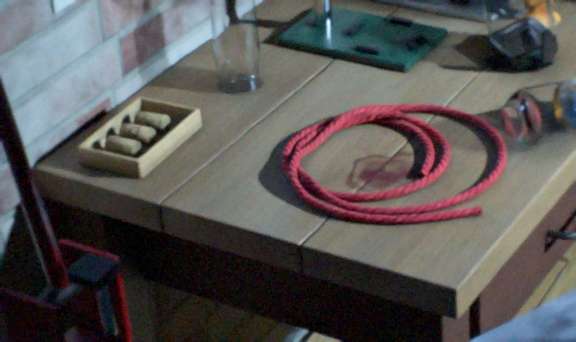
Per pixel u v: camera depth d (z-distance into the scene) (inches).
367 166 78.01
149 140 80.65
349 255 71.36
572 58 86.39
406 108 82.23
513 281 77.75
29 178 62.73
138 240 83.95
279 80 86.63
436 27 89.69
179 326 96.73
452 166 77.42
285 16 93.67
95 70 83.40
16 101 78.60
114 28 84.02
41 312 63.23
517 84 84.25
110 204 78.40
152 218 77.18
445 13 92.09
